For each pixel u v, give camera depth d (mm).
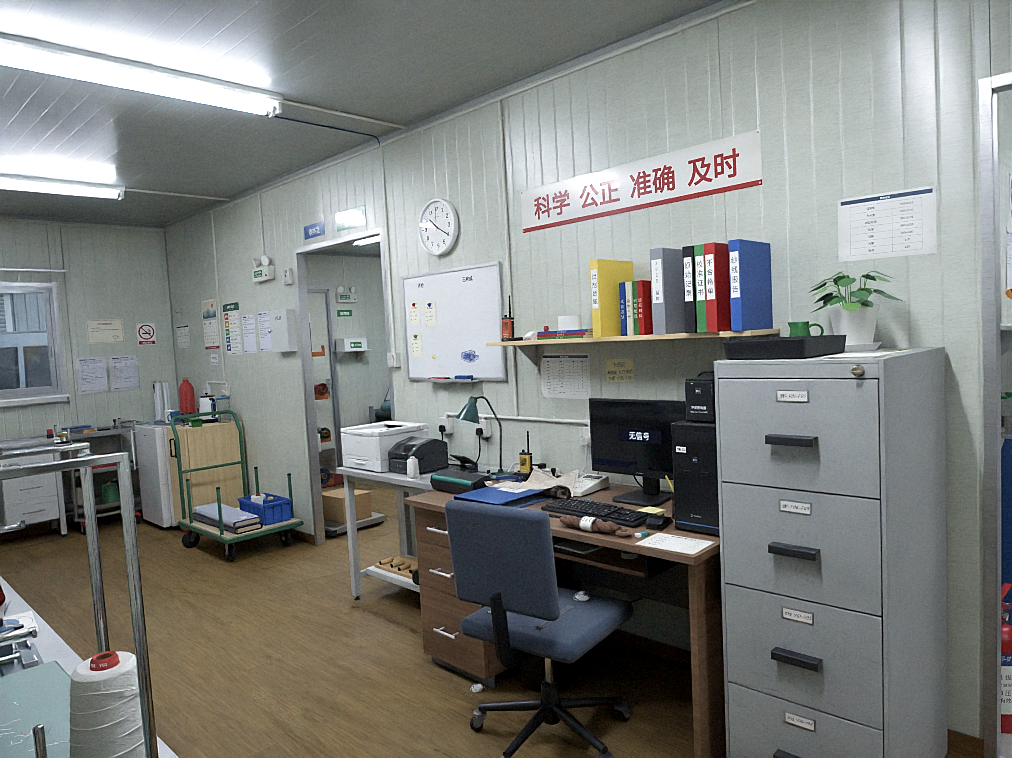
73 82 3010
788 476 1907
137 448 5856
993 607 2138
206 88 3084
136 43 2669
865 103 2274
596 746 2240
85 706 918
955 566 2205
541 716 2370
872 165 2277
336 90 3298
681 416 2599
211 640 3444
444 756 2384
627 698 2698
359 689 2880
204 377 6135
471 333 3668
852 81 2296
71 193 4695
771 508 1949
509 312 3283
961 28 2071
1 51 2523
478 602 2271
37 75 2908
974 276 2105
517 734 2493
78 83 3023
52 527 5789
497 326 3529
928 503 2033
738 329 2381
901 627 1848
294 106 3484
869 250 2304
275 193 4998
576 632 2226
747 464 1988
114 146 3966
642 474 2742
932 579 2075
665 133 2793
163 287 6483
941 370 2131
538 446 3419
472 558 2246
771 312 2542
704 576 2129
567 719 2351
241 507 5080
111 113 3424
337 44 2790
